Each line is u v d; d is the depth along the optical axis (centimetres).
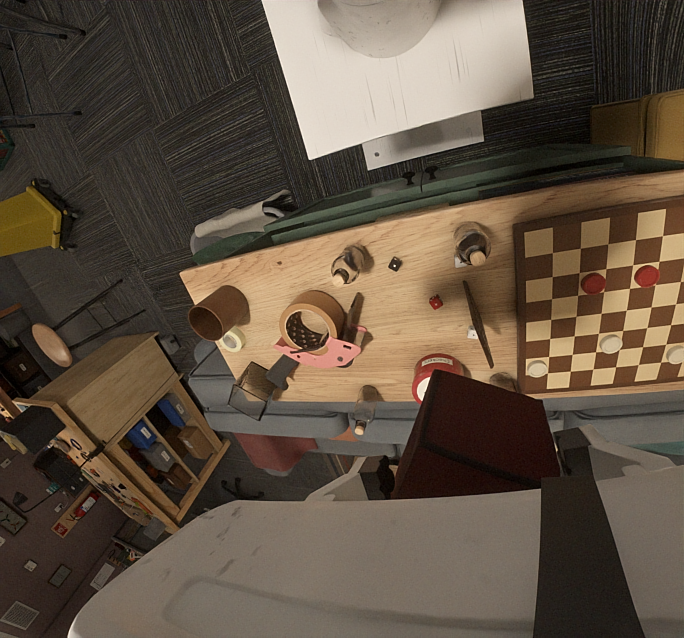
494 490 9.3
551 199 32.6
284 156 122.6
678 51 66.8
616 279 33.6
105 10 104.2
